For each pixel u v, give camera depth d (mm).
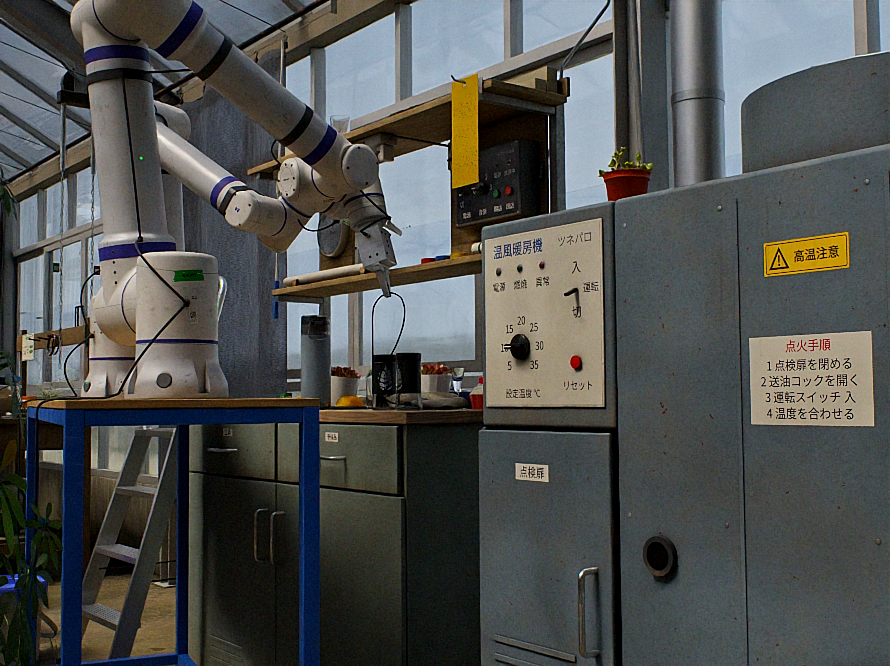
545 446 1964
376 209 2560
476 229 2959
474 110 2550
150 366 2050
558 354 1954
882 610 1447
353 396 2903
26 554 3010
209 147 4551
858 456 1481
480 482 2109
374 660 2482
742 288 1643
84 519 5358
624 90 2891
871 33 2416
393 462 2444
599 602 1845
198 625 3232
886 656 1440
